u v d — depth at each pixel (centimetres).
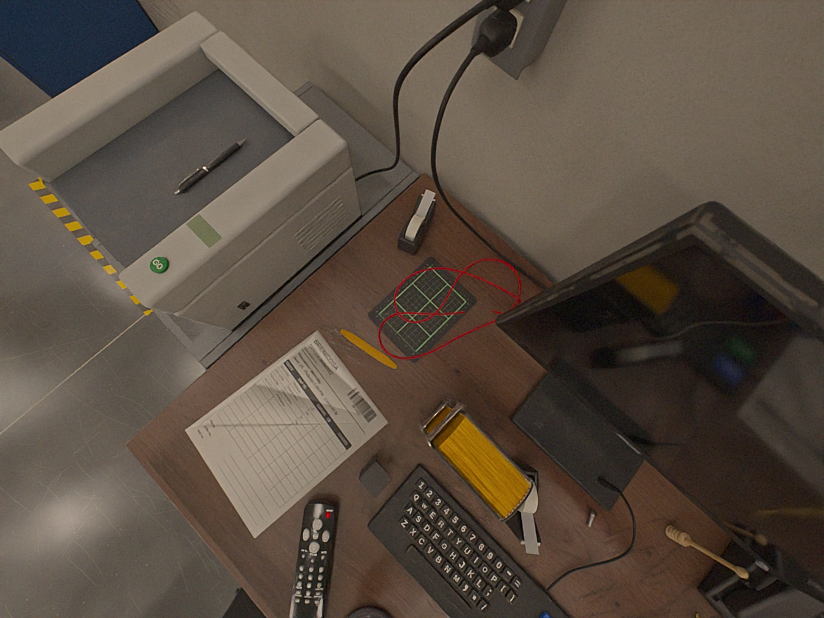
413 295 57.0
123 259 42.2
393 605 46.2
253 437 50.5
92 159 45.5
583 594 47.6
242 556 46.7
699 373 22.8
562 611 46.0
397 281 57.8
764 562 38.9
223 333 58.0
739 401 21.9
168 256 38.3
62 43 120.7
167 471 48.9
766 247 15.2
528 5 27.1
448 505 48.2
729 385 21.5
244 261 44.9
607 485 48.0
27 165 41.4
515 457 51.7
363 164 67.7
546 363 42.7
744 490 30.0
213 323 50.4
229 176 45.9
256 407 51.6
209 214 39.8
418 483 48.6
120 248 42.6
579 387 40.5
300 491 49.0
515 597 45.7
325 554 45.3
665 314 21.0
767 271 14.9
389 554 47.7
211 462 49.4
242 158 46.6
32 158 41.3
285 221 46.1
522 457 51.8
